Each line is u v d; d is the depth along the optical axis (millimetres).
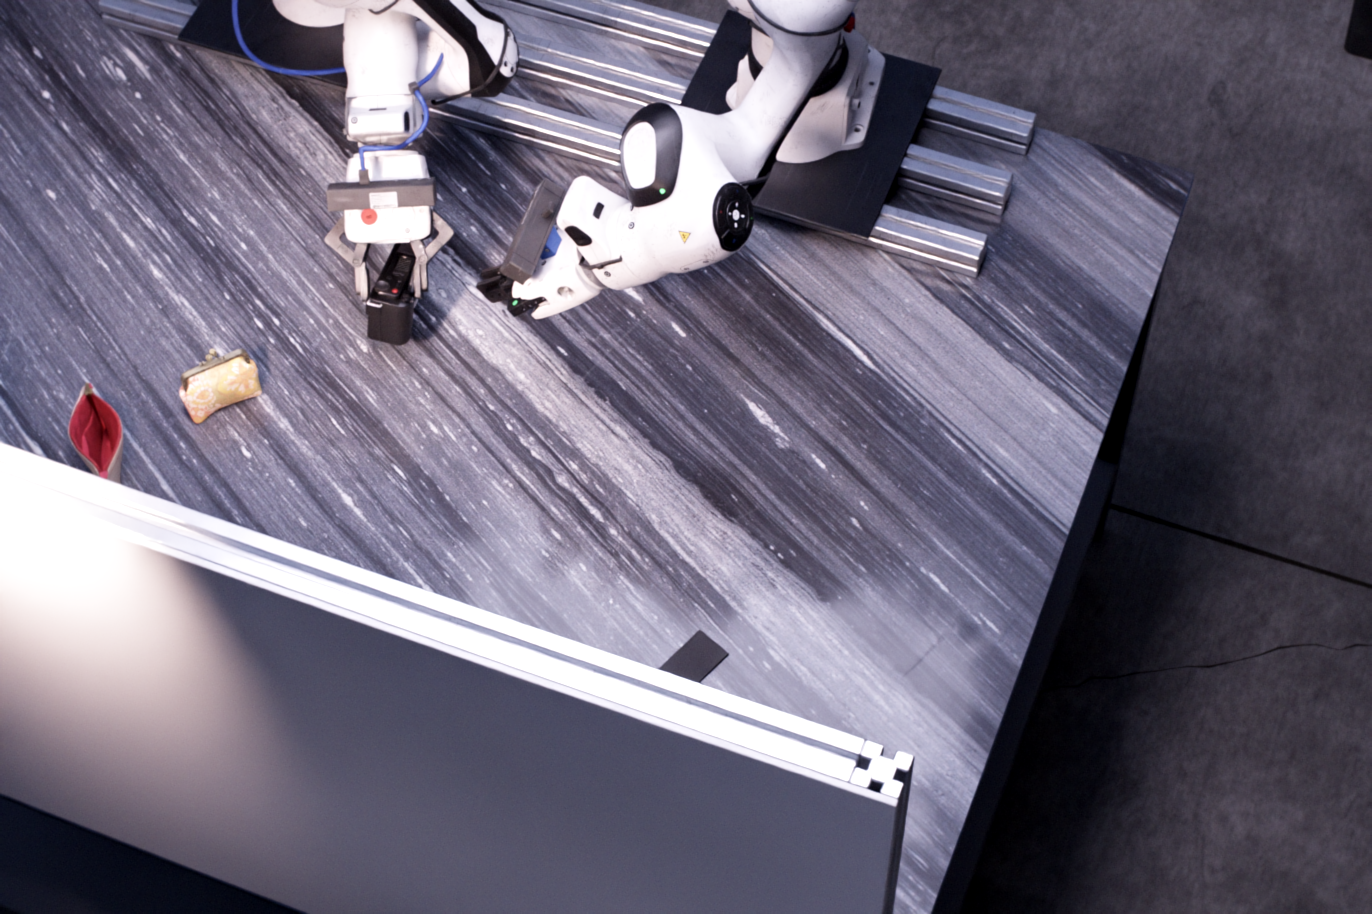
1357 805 3645
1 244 3191
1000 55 4444
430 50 2998
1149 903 3571
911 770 1965
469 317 3112
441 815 2306
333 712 2206
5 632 2360
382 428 3025
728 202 2647
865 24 4489
